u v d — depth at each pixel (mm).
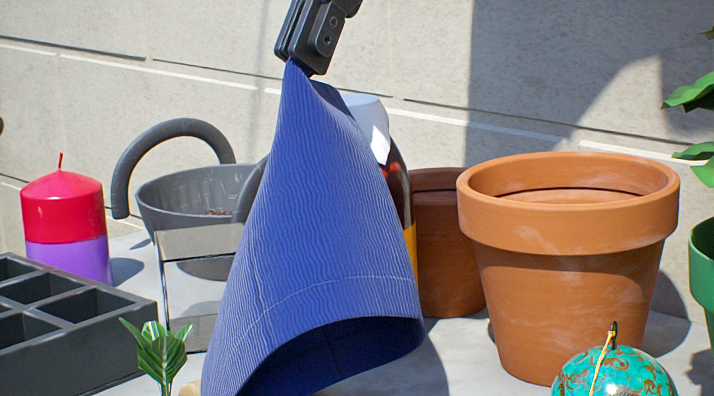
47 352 889
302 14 800
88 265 1108
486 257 887
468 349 969
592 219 833
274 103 1334
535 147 1091
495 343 978
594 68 1030
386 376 929
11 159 1785
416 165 1201
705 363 924
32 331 940
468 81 1132
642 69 997
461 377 921
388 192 820
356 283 772
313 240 777
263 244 786
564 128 1069
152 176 1534
